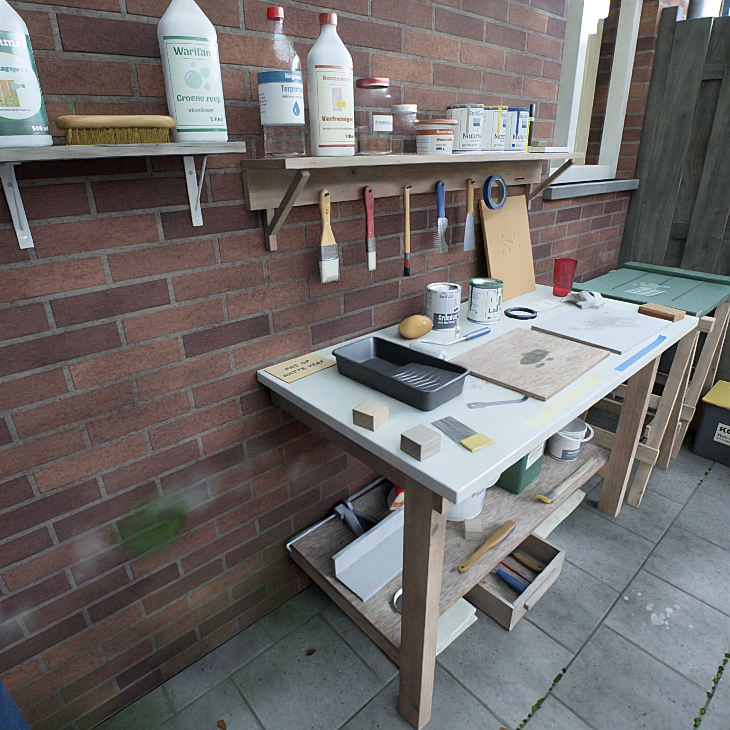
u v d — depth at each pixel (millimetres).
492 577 1530
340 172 1104
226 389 1104
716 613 1382
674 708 1143
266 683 1237
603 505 1794
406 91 1189
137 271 895
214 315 1029
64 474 915
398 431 883
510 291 1628
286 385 1066
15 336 793
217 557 1237
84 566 998
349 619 1411
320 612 1434
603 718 1132
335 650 1320
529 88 1515
